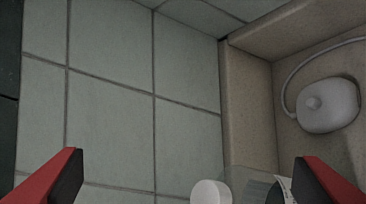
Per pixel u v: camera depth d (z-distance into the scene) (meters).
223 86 0.604
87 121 0.467
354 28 0.583
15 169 0.410
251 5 0.551
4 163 0.399
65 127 0.452
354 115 0.556
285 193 0.458
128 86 0.512
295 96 0.627
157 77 0.541
